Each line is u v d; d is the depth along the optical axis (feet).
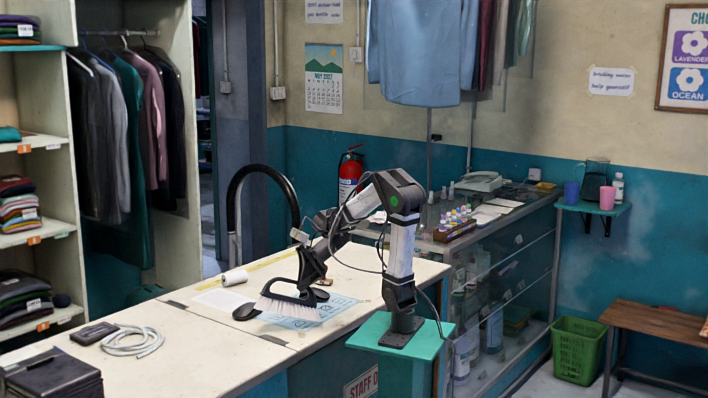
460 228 8.863
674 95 10.416
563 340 11.381
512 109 12.012
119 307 12.343
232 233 13.298
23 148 9.102
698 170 10.439
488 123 12.328
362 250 8.854
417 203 5.847
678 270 10.880
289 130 15.158
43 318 9.849
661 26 10.369
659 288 11.105
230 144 16.340
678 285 10.923
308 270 6.489
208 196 23.721
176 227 11.730
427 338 6.073
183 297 7.281
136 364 5.843
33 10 9.545
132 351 6.073
